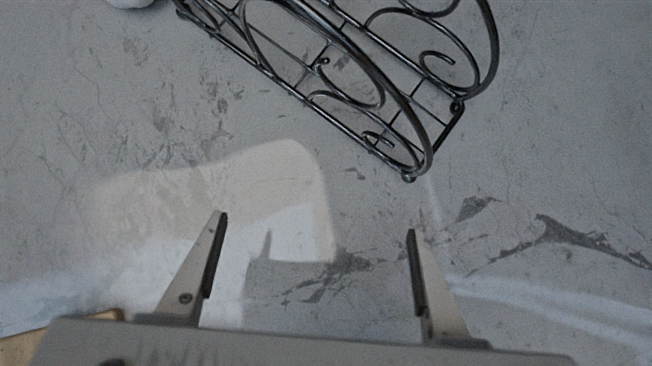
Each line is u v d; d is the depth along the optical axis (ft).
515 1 1.067
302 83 1.024
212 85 1.014
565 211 1.025
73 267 0.964
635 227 1.030
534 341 0.995
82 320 0.319
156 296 0.967
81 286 0.962
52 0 1.016
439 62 1.044
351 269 0.991
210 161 0.999
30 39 1.005
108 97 1.001
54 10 1.014
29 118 0.989
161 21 1.023
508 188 1.024
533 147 1.036
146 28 1.020
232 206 0.992
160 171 0.992
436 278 0.483
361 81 1.031
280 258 0.986
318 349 0.320
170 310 0.422
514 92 1.046
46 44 1.006
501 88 1.045
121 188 0.984
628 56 1.067
